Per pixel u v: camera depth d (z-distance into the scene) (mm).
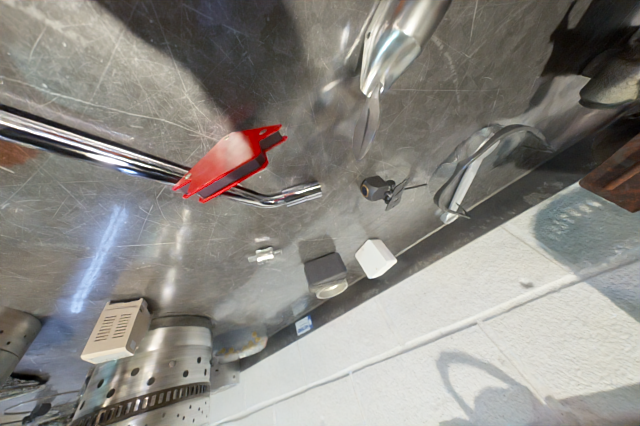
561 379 321
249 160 134
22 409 585
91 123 156
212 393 789
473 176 368
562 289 355
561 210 392
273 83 173
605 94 223
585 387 304
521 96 272
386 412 465
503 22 194
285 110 193
